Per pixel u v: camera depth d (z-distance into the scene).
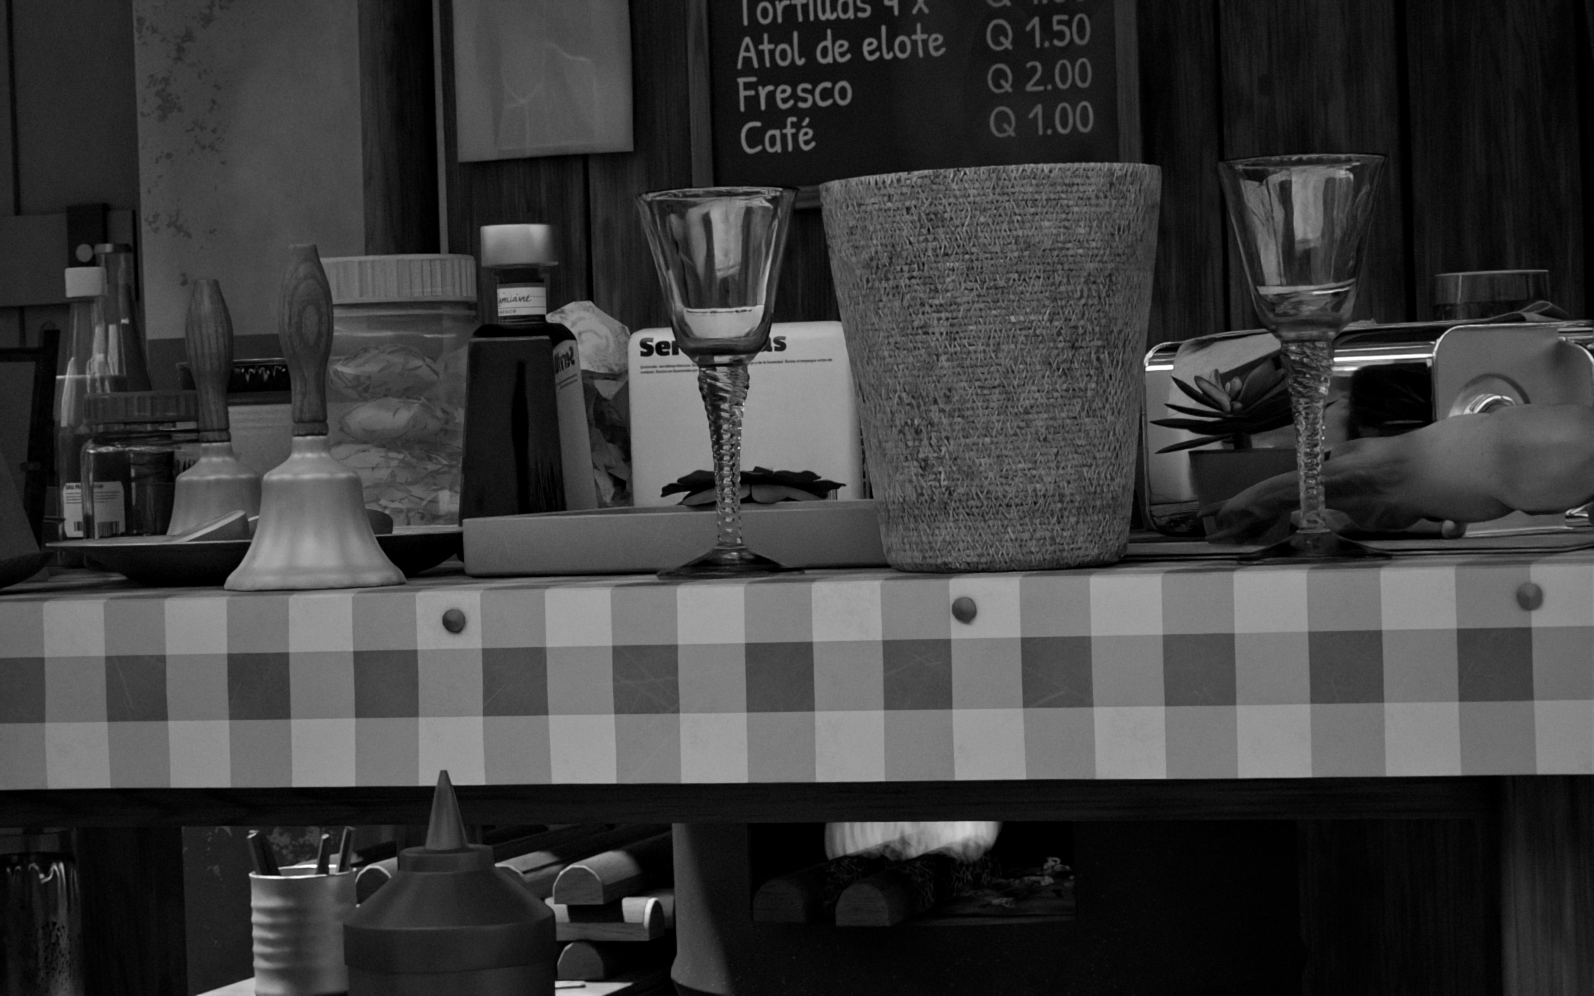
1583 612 1.648
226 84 4.832
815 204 4.335
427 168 4.481
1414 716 1.669
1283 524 2.013
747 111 4.360
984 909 3.696
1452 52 4.148
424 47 4.479
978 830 4.163
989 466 1.758
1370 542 1.877
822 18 4.333
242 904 4.857
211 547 1.950
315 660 1.815
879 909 3.516
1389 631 1.673
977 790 1.794
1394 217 4.172
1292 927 3.782
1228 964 3.669
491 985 1.532
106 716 1.847
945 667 1.729
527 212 4.453
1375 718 1.674
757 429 2.251
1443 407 2.002
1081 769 1.712
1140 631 1.703
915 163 4.306
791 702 1.749
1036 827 4.155
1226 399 2.013
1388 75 4.170
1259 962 3.703
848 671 1.742
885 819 1.808
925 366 1.760
